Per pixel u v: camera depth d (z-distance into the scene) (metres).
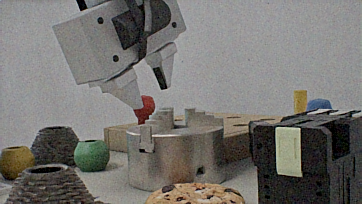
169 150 0.457
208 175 0.469
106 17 0.424
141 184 0.473
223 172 0.491
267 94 0.984
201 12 1.075
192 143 0.459
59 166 0.394
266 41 0.974
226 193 0.392
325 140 0.253
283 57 0.952
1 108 1.707
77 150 0.562
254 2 0.983
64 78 1.438
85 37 0.406
